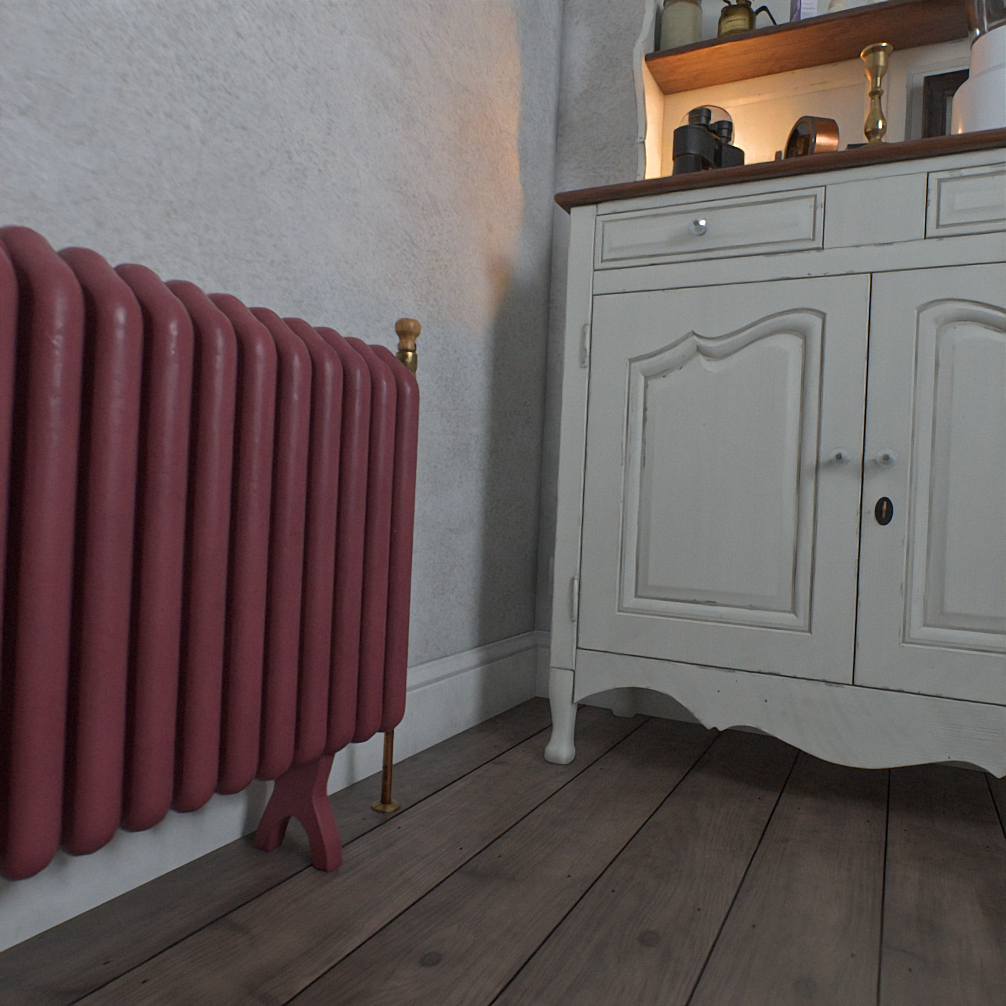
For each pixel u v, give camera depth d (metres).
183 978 0.715
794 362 1.202
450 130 1.432
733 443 1.237
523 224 1.715
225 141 0.968
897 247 1.134
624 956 0.783
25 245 0.608
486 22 1.534
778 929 0.847
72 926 0.789
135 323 0.653
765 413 1.216
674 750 1.464
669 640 1.272
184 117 0.912
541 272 1.807
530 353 1.772
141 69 0.858
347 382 0.926
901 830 1.133
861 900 0.919
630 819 1.131
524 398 1.754
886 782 1.337
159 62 0.878
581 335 1.355
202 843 0.954
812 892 0.934
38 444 0.590
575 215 1.365
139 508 0.689
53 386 0.593
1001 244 1.075
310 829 0.943
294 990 0.705
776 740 1.557
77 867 0.807
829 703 1.161
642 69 1.563
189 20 0.912
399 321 1.122
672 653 1.269
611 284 1.333
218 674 0.749
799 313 1.197
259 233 1.025
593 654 1.332
